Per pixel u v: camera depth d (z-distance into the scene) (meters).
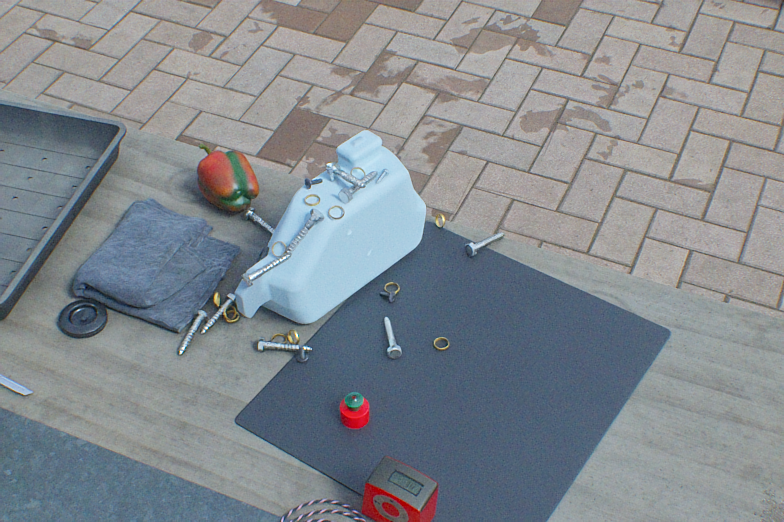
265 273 1.403
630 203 2.825
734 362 1.425
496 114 3.071
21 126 1.726
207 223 1.603
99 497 1.287
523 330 1.460
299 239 1.389
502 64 3.234
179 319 1.464
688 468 1.315
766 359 1.428
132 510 1.275
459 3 3.454
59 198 1.637
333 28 3.357
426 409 1.372
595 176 2.895
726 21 3.377
